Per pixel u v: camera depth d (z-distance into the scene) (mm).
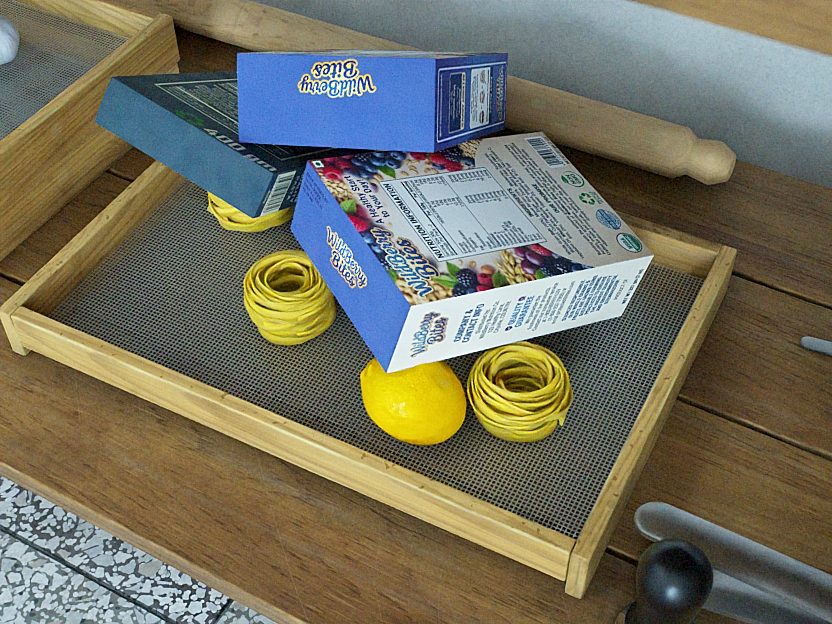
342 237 735
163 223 948
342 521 749
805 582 631
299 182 820
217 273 884
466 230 749
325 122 768
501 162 817
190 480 771
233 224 894
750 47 1066
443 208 759
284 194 805
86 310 858
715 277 837
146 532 744
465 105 813
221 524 747
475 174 797
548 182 815
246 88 779
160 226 922
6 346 855
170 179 942
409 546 735
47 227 945
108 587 912
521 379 791
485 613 703
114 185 982
